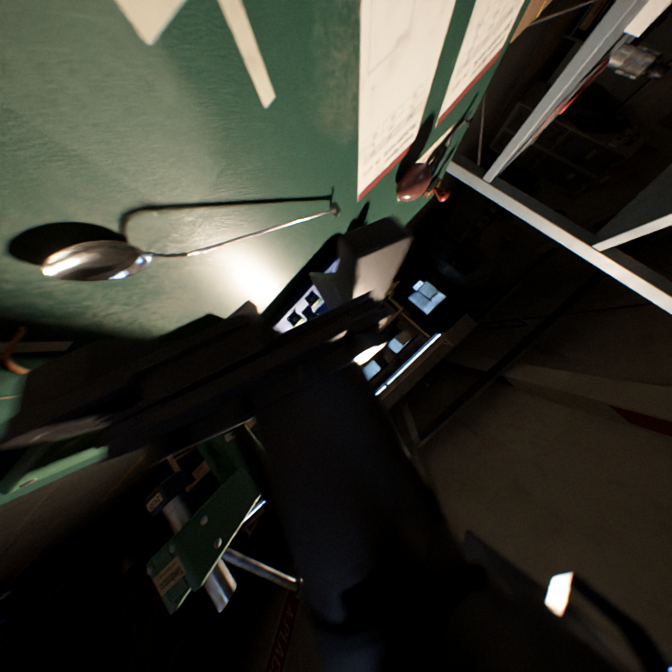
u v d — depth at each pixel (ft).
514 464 6.184
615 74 6.695
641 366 5.605
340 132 0.584
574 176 8.446
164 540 13.705
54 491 4.263
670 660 2.706
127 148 0.313
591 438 5.225
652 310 6.576
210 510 0.738
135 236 0.405
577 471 4.937
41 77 0.227
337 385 0.181
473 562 0.195
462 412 9.900
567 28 6.174
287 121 0.456
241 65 0.337
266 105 0.404
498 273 17.382
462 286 22.798
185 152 0.367
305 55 0.391
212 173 0.423
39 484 0.751
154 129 0.319
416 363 7.550
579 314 8.944
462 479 7.131
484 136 8.160
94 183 0.314
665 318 6.084
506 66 5.111
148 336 0.618
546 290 12.728
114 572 10.535
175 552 0.607
